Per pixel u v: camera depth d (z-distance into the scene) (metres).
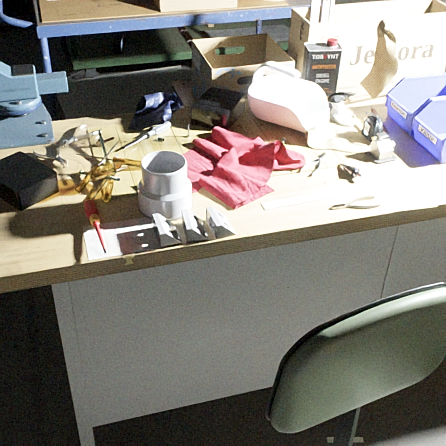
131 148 1.790
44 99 3.918
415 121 1.819
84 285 1.486
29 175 1.566
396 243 1.706
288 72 1.835
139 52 3.834
